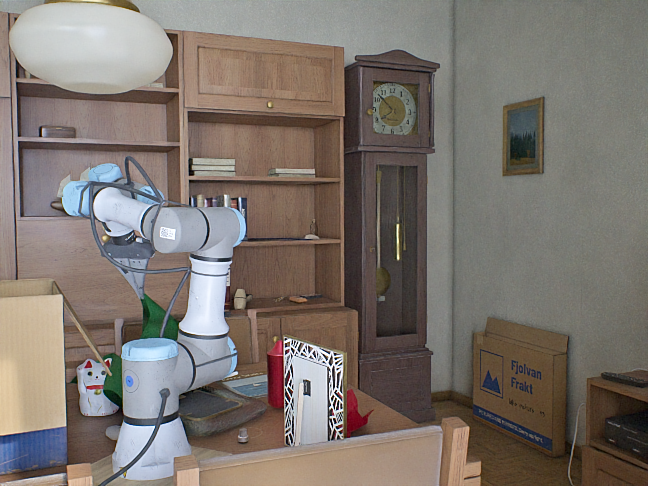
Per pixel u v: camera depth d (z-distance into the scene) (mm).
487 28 3543
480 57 3608
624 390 2189
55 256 2651
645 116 2621
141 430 1007
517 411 3227
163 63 1213
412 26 3725
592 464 2304
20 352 1025
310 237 3224
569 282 3034
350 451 864
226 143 3289
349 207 3499
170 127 3060
